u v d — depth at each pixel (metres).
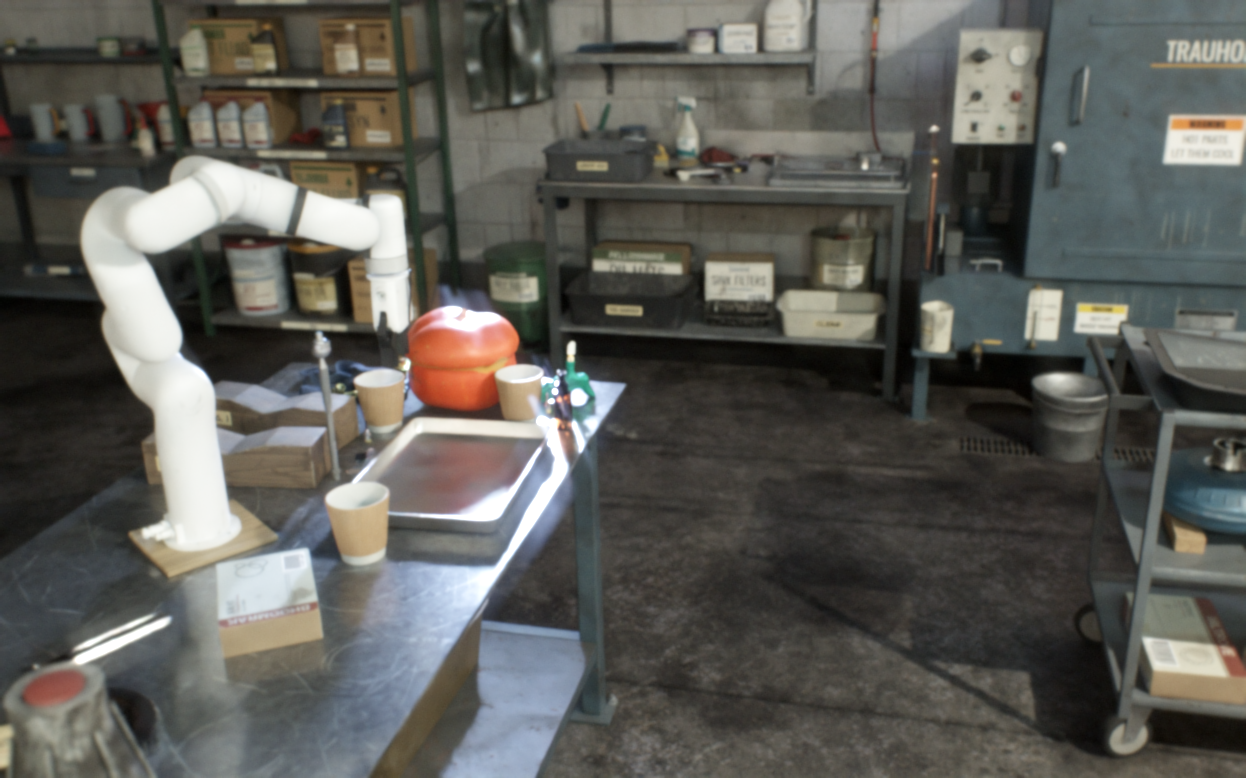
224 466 2.230
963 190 4.864
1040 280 4.341
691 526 3.856
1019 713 2.913
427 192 5.800
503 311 5.452
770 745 2.818
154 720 1.538
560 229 5.704
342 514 1.904
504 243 5.596
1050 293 4.349
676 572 3.581
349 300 5.791
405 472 2.280
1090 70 4.014
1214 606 3.035
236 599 1.764
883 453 4.359
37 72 6.072
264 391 2.487
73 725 1.201
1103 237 4.195
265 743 1.526
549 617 3.364
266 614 1.722
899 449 4.389
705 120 5.352
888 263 5.386
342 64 5.221
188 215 1.782
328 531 2.064
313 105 5.779
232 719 1.574
